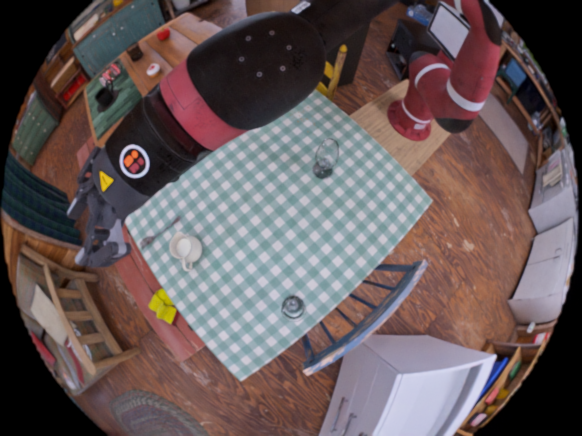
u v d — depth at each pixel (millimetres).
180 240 640
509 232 1471
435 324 1305
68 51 1257
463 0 150
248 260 686
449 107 454
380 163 771
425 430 622
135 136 126
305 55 145
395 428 540
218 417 1123
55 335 710
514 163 1662
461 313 1315
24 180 728
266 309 650
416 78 551
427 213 1508
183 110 146
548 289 762
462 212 1513
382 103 891
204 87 138
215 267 679
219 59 132
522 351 711
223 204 729
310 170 760
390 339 1178
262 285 668
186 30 1000
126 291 1342
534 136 1832
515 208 1531
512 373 627
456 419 503
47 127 1570
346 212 726
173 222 701
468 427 573
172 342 875
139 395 1114
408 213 727
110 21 1432
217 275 673
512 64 1357
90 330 932
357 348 1086
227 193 738
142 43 997
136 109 123
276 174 755
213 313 643
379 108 883
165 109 142
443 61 511
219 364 1244
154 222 711
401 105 805
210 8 2222
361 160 772
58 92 1439
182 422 1077
